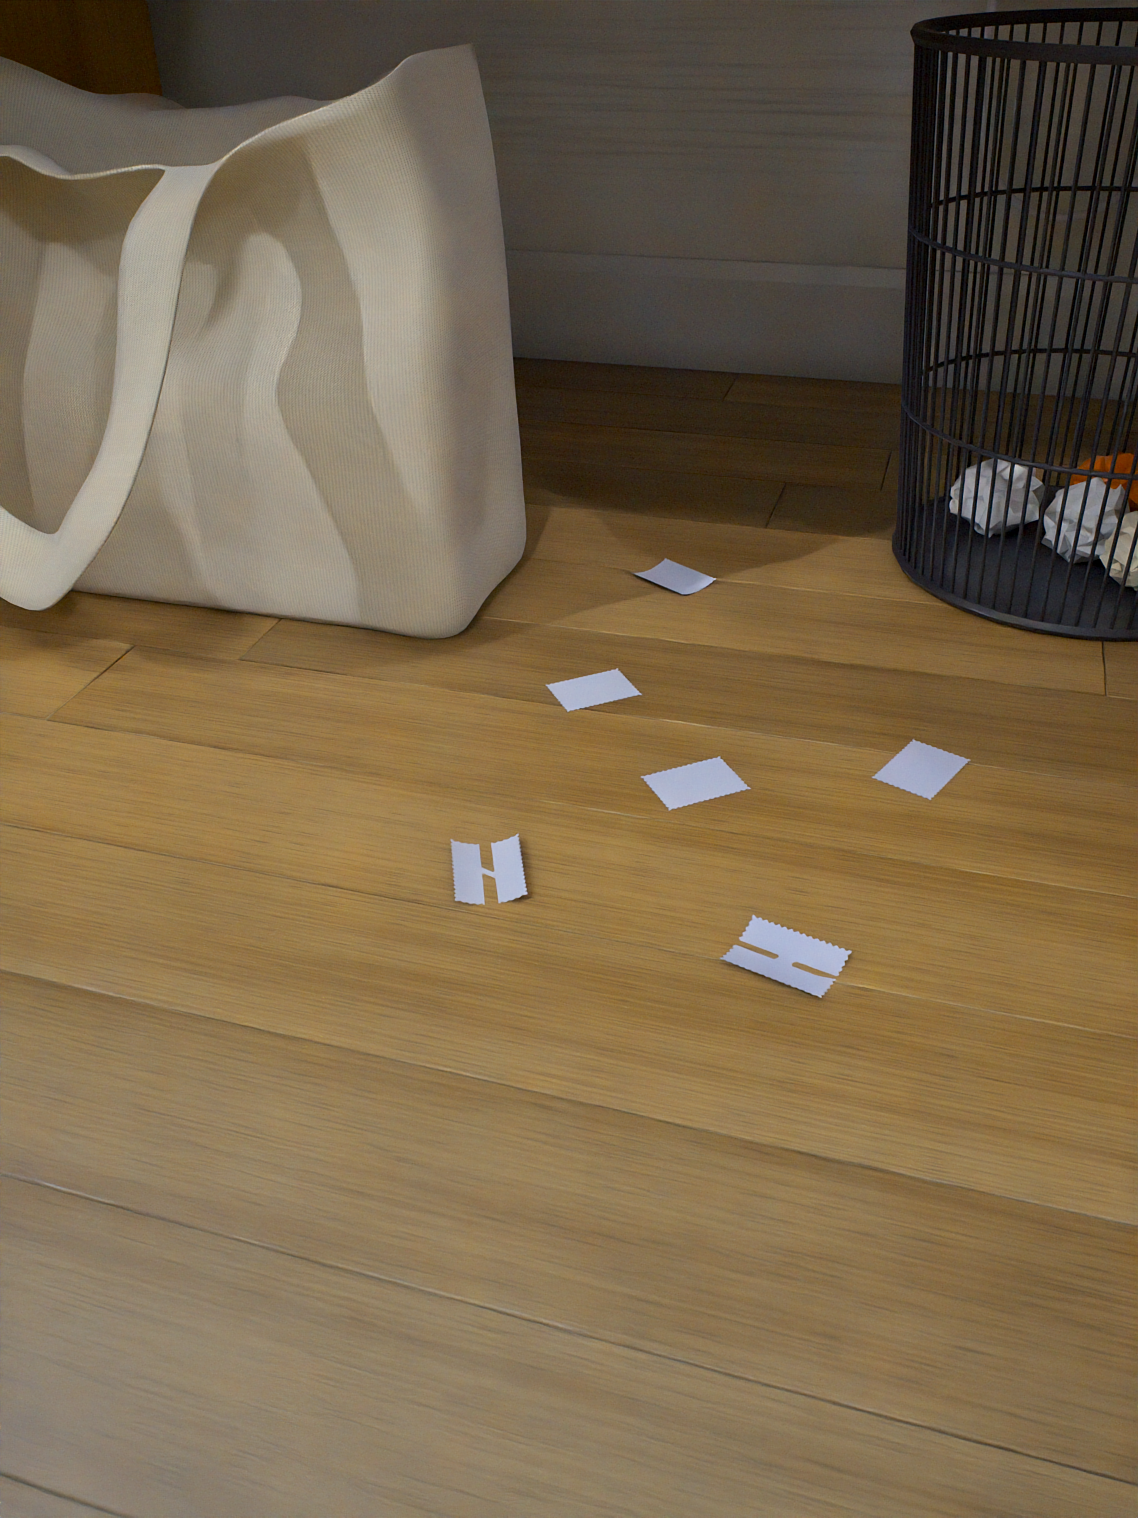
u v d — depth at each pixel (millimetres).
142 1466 344
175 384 683
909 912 526
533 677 693
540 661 708
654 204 1088
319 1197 416
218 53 1129
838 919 524
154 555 750
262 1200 415
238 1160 429
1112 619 705
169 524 733
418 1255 397
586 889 543
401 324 636
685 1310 379
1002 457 681
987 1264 390
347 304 655
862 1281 386
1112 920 519
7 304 715
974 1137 430
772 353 1116
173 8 1120
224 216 668
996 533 818
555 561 817
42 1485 341
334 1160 428
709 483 919
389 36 1080
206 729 656
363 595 721
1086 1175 416
